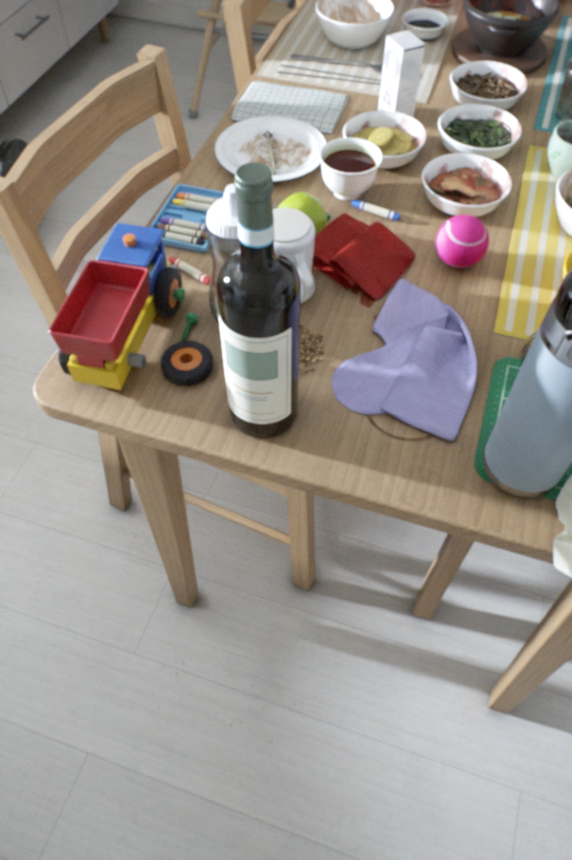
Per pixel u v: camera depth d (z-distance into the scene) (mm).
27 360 1777
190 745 1238
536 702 1282
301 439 736
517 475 656
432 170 981
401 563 1446
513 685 1140
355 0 1257
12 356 1786
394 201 978
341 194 959
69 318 730
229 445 731
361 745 1239
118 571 1435
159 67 1055
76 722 1261
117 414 755
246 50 1196
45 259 944
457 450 728
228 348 633
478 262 902
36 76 2336
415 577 1428
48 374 789
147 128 2410
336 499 715
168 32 2826
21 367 1764
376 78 1174
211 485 1558
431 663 1324
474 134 1039
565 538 651
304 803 1184
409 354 781
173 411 758
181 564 1203
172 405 763
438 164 985
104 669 1317
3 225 883
